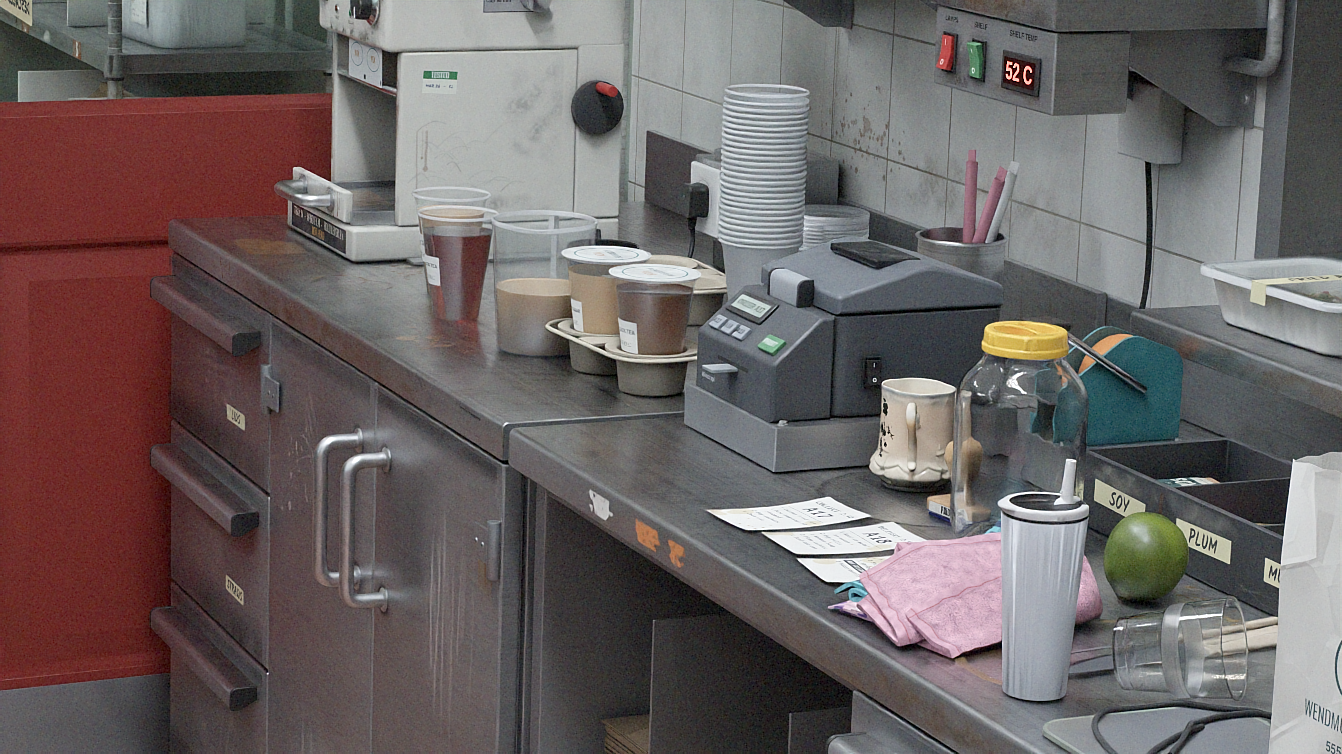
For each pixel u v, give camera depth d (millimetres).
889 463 3166
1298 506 2199
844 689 3324
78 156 4553
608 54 4282
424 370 3621
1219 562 2865
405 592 3694
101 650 4728
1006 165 3844
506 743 3474
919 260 3299
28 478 4622
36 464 4622
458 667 3552
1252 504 2981
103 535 4686
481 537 3446
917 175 4040
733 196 3731
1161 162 3493
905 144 4063
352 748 3895
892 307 3257
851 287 3250
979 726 2520
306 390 3977
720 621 3251
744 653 3270
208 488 4287
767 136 3699
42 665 4693
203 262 4338
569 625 3421
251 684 4237
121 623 4725
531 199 4281
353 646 3869
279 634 4131
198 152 4627
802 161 3732
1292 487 2203
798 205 3737
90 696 4722
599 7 4264
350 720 3895
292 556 4066
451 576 3556
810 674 3305
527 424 3405
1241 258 3419
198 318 4253
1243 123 3395
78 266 4593
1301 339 3127
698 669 3253
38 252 4569
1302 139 3339
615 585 3433
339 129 4424
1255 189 3389
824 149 4262
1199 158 3479
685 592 3468
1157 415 3205
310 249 4291
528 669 3464
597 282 3594
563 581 3408
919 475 3156
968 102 3916
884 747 2659
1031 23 3261
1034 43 3268
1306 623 2194
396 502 3705
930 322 3277
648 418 3459
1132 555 2799
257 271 4140
